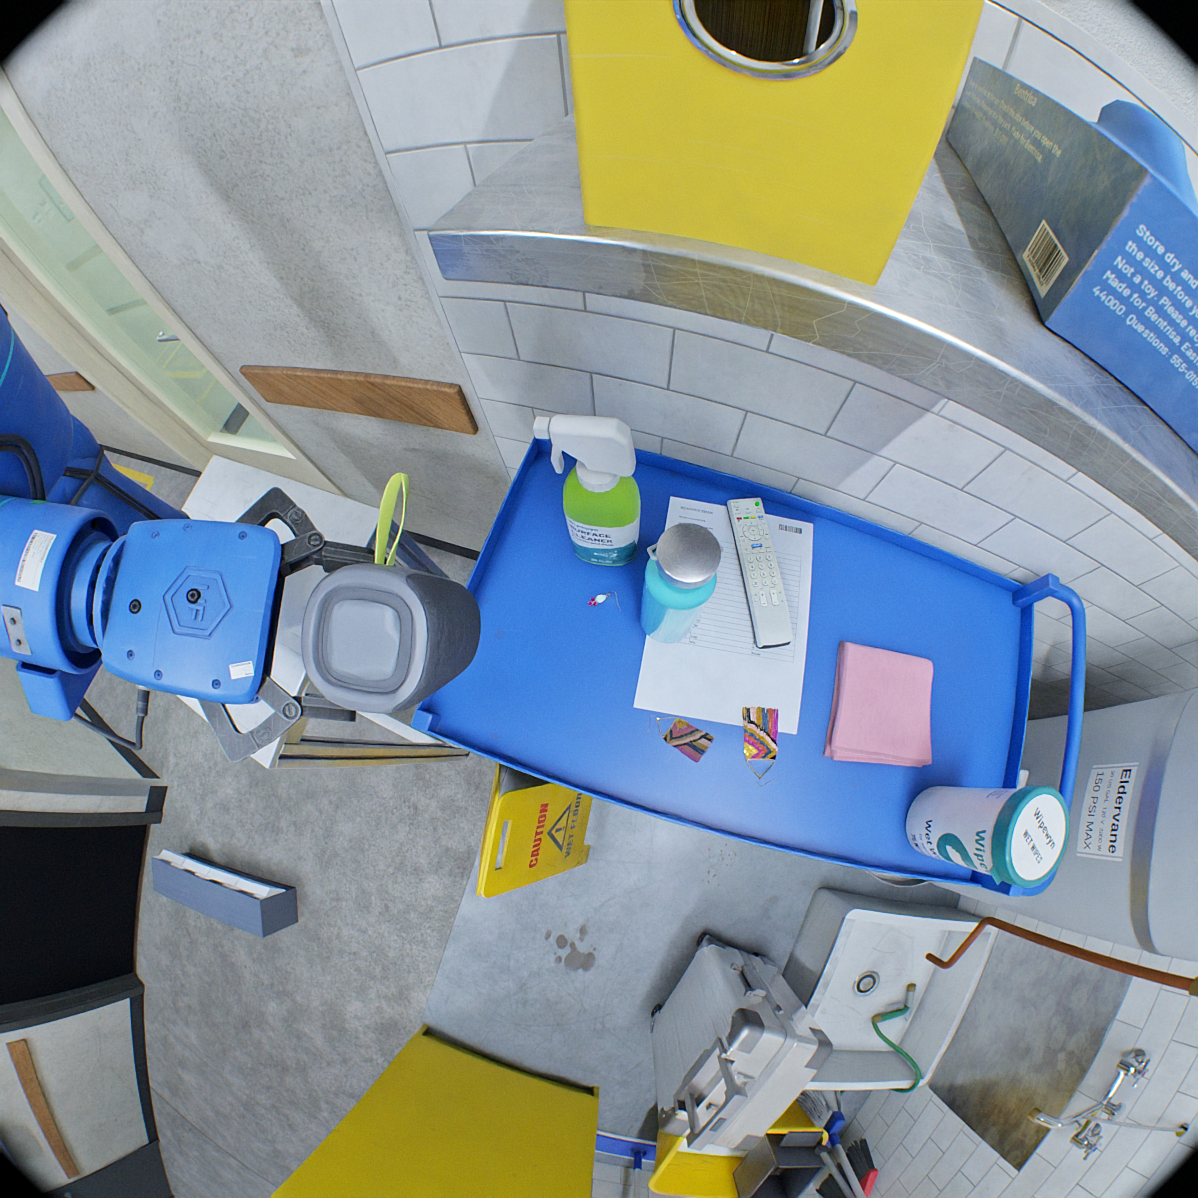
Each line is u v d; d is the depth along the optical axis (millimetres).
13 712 903
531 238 100
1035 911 525
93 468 313
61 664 149
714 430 583
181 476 1826
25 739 855
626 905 1241
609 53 52
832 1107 826
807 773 536
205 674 192
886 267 92
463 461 916
